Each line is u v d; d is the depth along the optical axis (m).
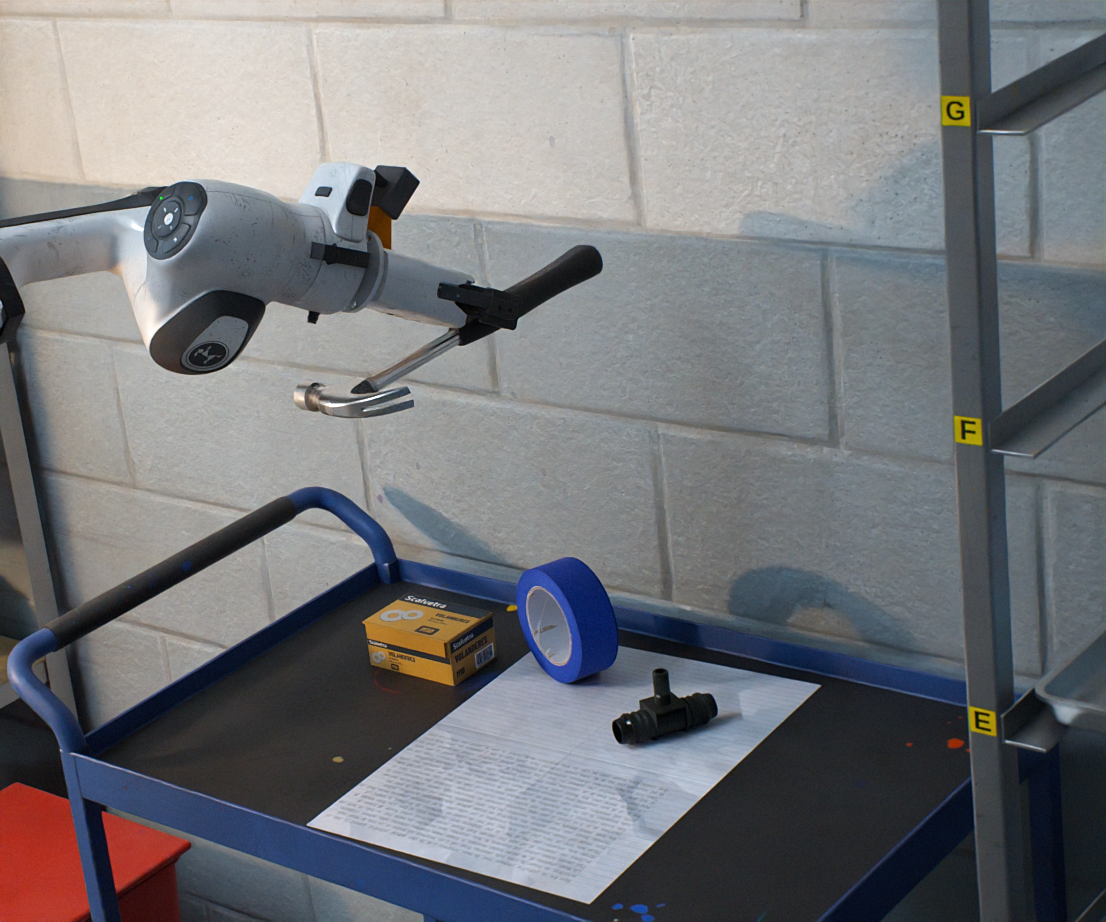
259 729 2.270
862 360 2.137
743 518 2.290
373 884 1.992
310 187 2.003
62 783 3.246
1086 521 2.045
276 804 2.125
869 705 2.151
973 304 1.452
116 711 3.102
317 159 2.504
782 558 2.276
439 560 2.595
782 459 2.235
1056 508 2.060
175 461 2.840
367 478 2.629
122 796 2.195
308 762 2.192
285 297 1.957
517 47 2.274
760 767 2.070
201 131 2.608
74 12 2.680
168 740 2.275
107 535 2.982
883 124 2.040
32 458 3.031
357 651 2.405
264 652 2.435
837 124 2.070
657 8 2.152
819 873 1.898
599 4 2.193
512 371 2.424
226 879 3.068
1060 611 2.094
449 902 1.934
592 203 2.279
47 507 3.047
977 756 1.568
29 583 3.133
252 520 2.498
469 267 2.414
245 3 2.495
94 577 3.032
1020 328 2.022
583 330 2.342
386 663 2.355
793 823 1.975
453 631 2.301
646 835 1.987
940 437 2.111
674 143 2.191
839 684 2.197
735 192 2.165
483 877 1.959
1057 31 1.913
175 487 2.858
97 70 2.688
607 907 1.892
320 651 2.417
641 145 2.217
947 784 2.003
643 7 2.162
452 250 2.421
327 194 1.974
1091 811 2.147
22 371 2.980
